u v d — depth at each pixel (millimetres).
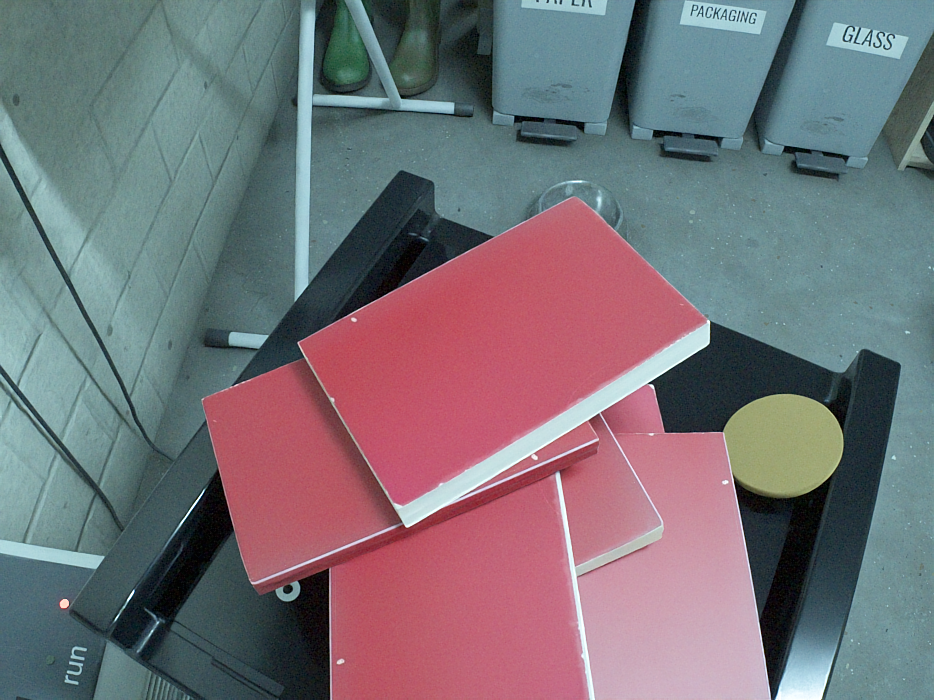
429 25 1652
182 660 426
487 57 1738
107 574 418
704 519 406
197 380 1256
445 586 360
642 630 372
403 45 1659
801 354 1278
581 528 383
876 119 1426
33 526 853
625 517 383
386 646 346
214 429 408
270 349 504
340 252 550
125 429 1084
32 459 844
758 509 473
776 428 483
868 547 1082
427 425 373
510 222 1446
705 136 1588
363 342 406
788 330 1306
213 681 418
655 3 1317
